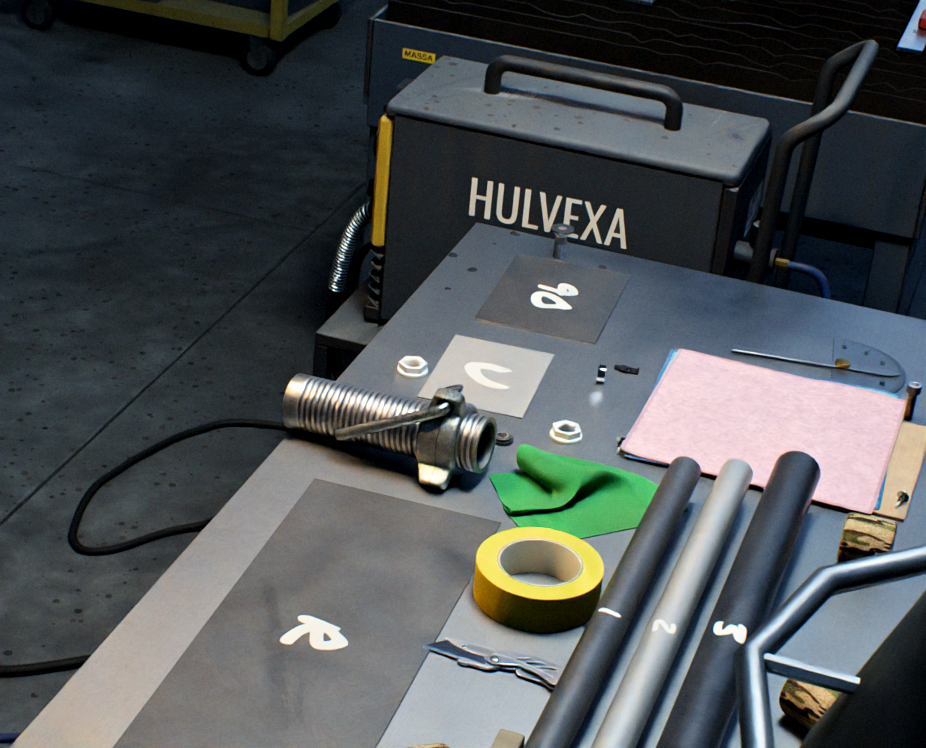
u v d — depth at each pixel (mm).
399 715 1696
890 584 1938
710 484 2077
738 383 2264
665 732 1612
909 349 2395
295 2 5575
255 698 1697
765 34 3530
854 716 1032
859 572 1143
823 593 1124
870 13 3695
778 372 2306
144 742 1634
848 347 2381
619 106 2964
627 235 2862
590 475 2021
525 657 1769
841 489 2075
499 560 1850
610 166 2825
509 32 3430
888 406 2254
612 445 2132
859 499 2061
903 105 3256
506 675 1758
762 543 1859
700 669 1681
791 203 3072
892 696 1001
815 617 1878
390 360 2260
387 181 2961
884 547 1930
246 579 1851
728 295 2486
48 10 5537
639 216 2843
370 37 3458
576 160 2839
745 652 1063
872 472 2112
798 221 3074
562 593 1811
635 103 2981
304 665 1743
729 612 1756
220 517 1944
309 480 2018
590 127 2878
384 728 1676
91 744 1629
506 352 2297
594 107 2952
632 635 1827
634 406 2212
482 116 2880
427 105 2901
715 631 1731
